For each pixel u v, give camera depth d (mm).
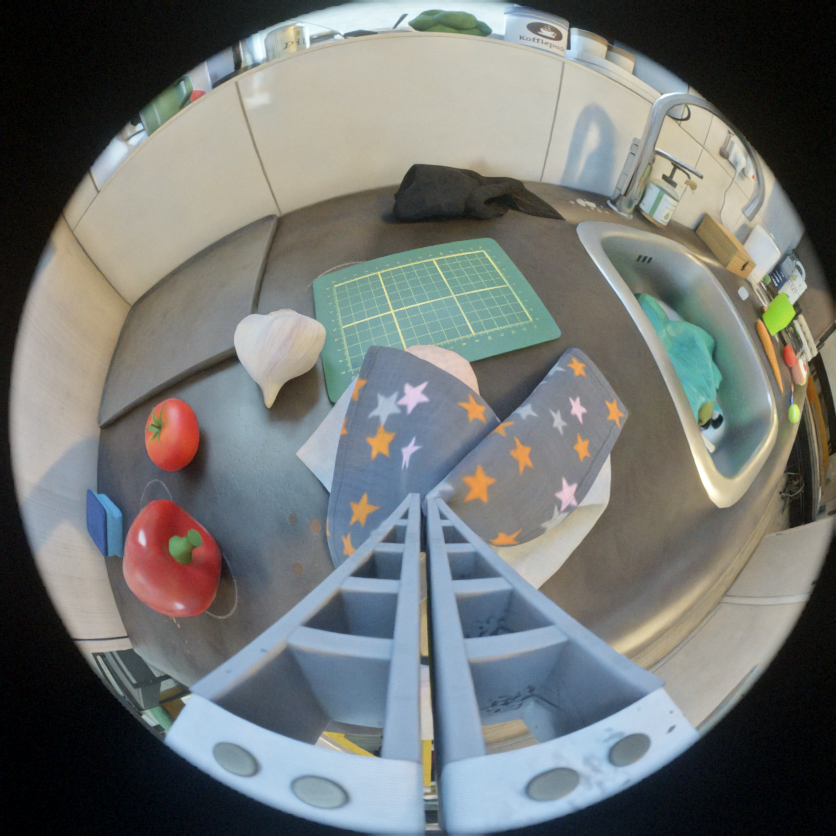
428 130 214
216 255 263
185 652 106
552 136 216
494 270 222
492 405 184
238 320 214
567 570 147
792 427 162
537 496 125
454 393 145
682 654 556
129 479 164
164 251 219
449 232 247
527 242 243
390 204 272
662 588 132
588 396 170
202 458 174
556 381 168
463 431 132
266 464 173
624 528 153
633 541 149
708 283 281
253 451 176
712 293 282
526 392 187
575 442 153
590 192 316
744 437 238
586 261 237
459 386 149
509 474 115
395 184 295
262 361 152
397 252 236
